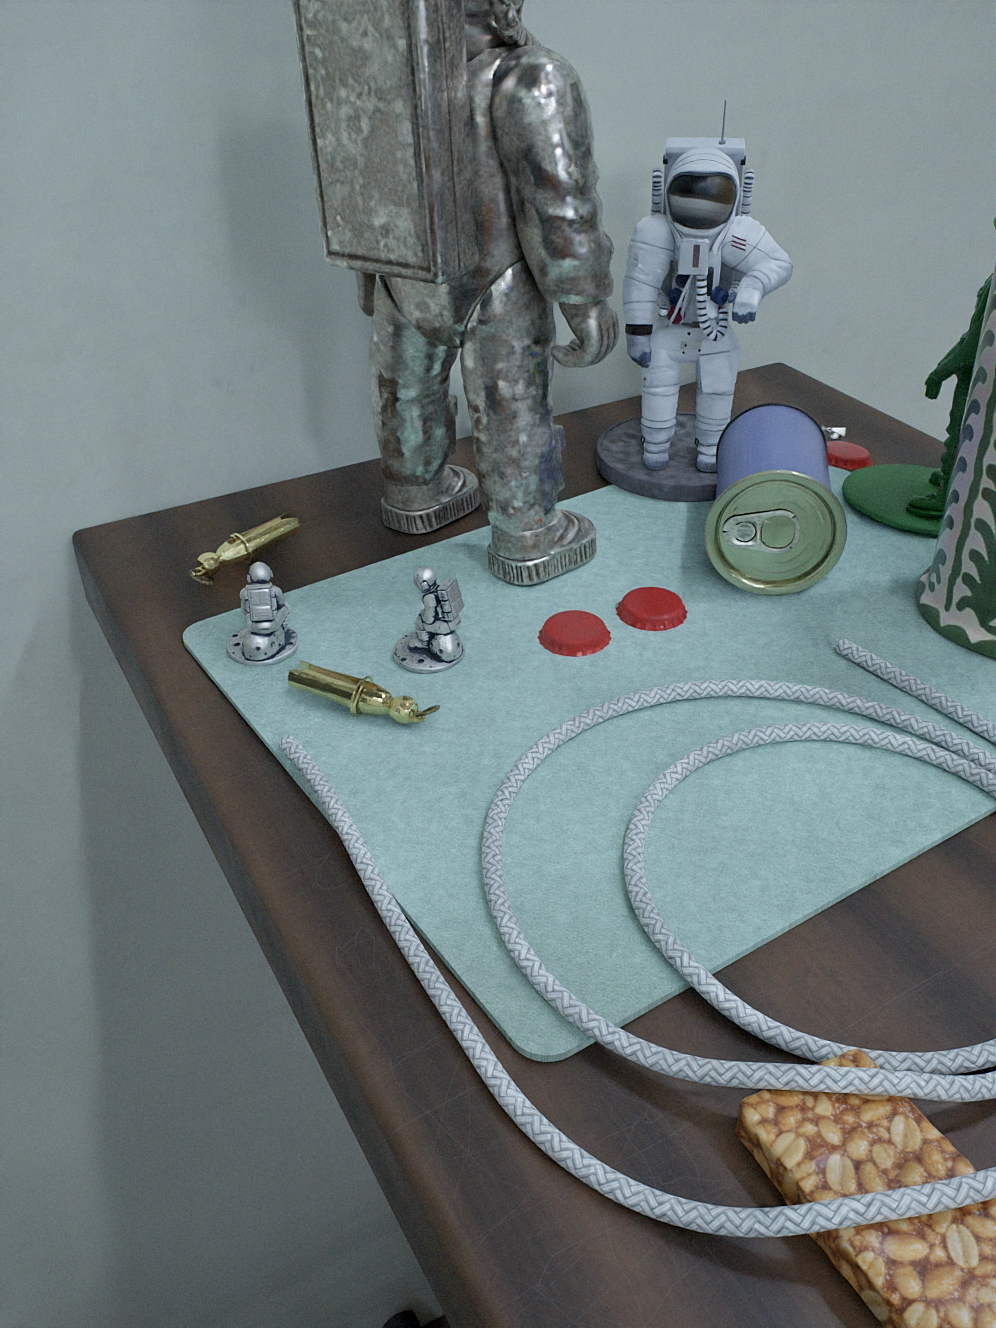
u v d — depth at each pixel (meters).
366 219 0.488
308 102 0.480
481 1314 0.301
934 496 0.604
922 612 0.539
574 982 0.378
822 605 0.551
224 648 0.533
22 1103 0.834
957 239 0.845
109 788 0.740
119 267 0.593
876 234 0.808
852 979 0.381
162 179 0.583
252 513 0.643
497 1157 0.333
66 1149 0.876
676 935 0.392
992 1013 0.369
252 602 0.506
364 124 0.467
